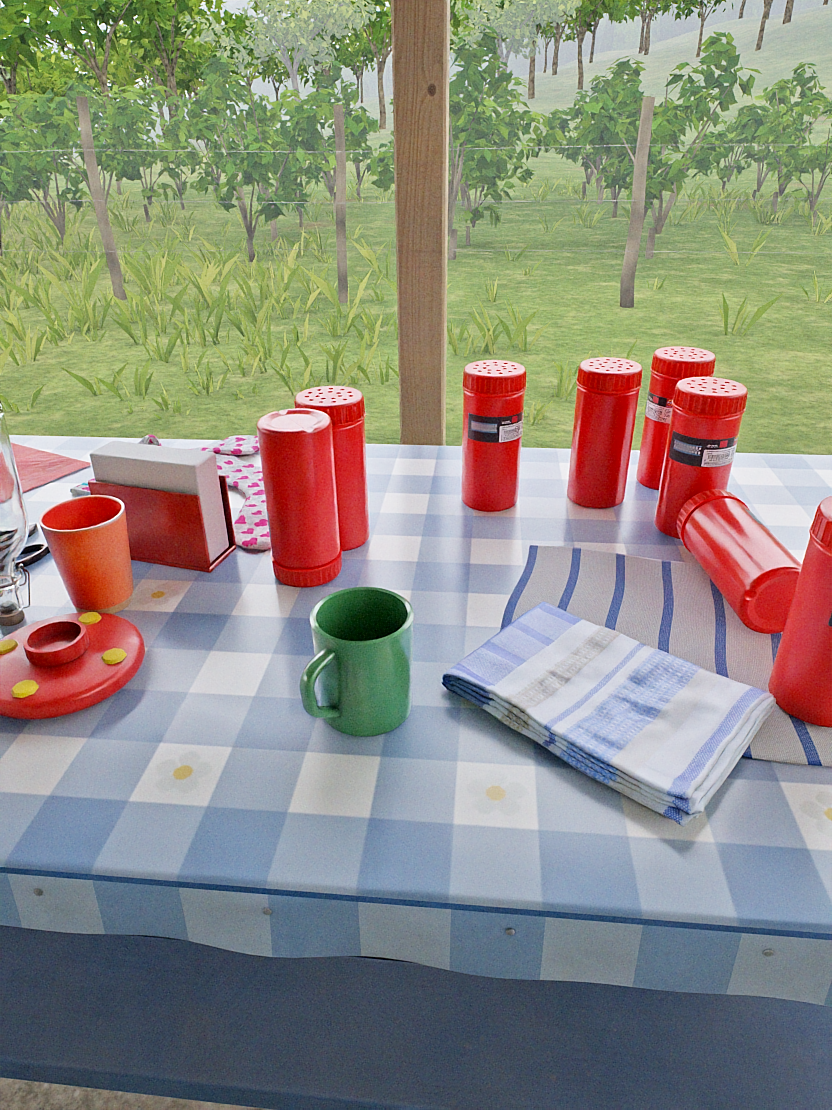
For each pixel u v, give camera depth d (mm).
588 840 519
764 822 530
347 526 863
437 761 586
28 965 769
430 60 1228
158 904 508
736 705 602
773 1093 659
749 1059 683
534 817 537
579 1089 663
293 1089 666
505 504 963
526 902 478
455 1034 705
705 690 630
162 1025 715
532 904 477
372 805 548
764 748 591
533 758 587
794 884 487
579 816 537
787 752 587
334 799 553
